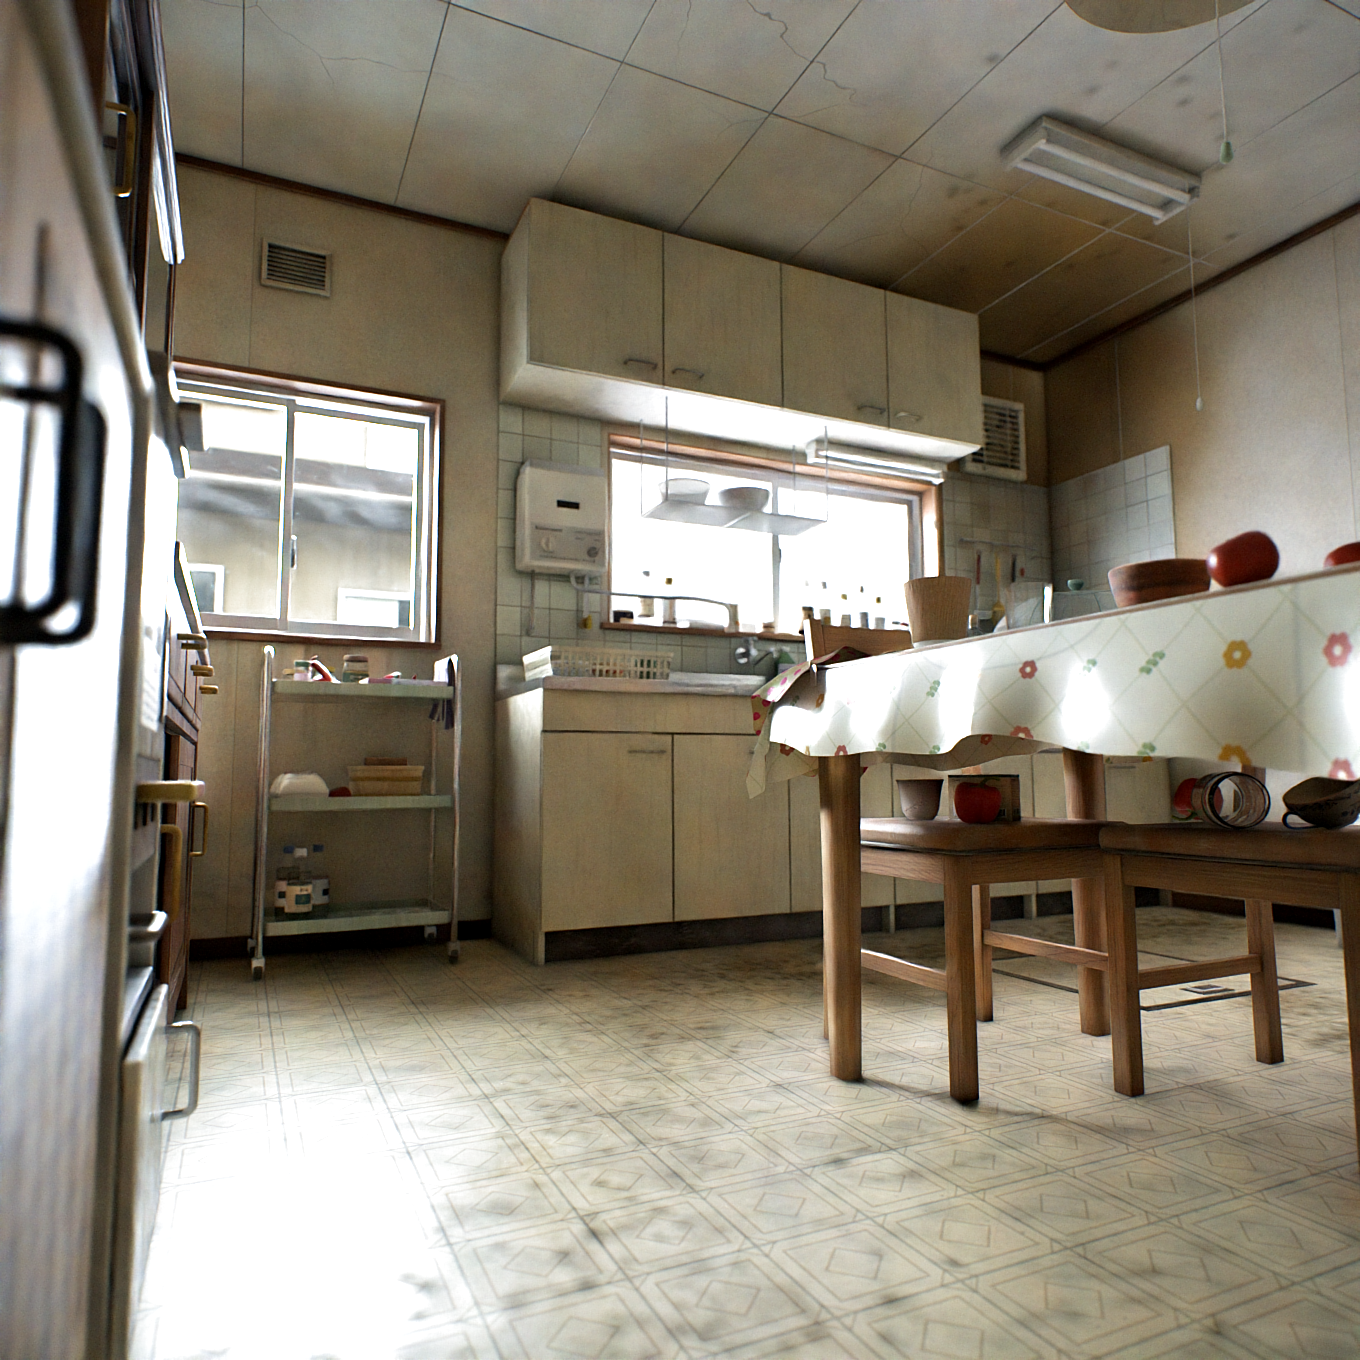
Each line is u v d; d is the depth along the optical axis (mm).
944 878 1531
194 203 2847
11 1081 408
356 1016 2031
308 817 2831
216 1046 1808
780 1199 1141
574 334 2953
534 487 3086
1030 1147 1296
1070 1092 1519
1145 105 2650
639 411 3280
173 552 1115
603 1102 1485
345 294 3016
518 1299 925
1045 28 2375
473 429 3157
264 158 2855
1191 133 2767
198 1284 956
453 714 2817
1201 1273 966
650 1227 1072
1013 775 1715
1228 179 2982
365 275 3048
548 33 2382
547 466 3125
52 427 440
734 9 2311
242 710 2780
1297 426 3273
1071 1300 918
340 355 2992
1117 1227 1066
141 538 789
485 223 3196
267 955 2739
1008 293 3683
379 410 3105
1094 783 1888
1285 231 3270
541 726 2615
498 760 3035
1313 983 2290
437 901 2970
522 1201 1139
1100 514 4009
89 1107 645
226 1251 1023
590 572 3192
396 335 3074
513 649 3142
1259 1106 1451
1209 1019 1967
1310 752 849
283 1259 1005
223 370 2838
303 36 2387
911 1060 1695
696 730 2814
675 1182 1190
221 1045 1815
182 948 2027
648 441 3439
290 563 2950
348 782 2888
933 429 3551
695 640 3437
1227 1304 910
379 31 2373
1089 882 1863
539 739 2628
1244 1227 1064
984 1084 1561
